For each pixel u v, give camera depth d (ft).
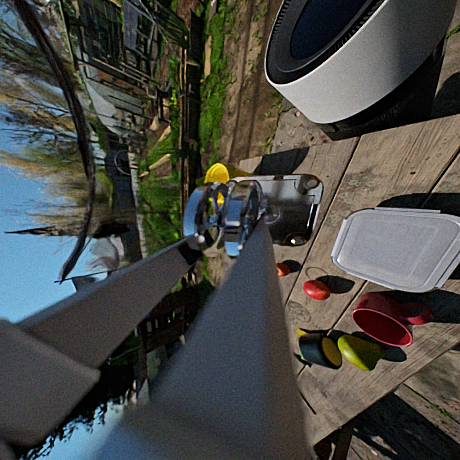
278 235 0.490
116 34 14.396
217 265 8.625
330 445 3.096
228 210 0.184
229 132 6.083
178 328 11.838
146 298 0.171
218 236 0.288
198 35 6.752
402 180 0.911
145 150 26.902
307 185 0.417
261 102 4.588
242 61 5.005
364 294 1.112
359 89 0.859
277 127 4.230
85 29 13.791
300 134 3.723
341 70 0.737
